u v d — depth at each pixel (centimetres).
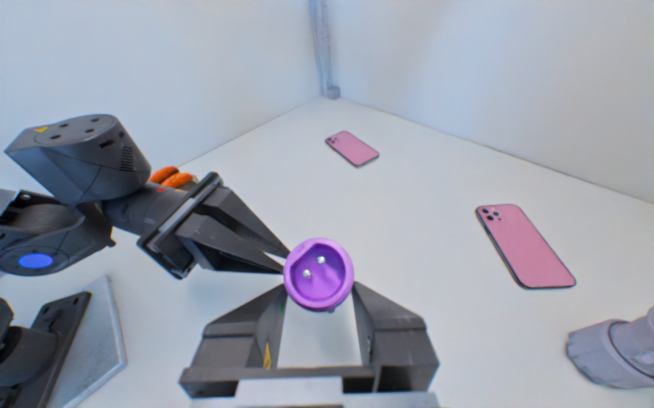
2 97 40.9
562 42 39.1
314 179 56.8
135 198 23.1
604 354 23.9
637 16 32.6
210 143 70.3
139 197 23.1
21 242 20.0
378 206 48.7
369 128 69.8
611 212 41.6
